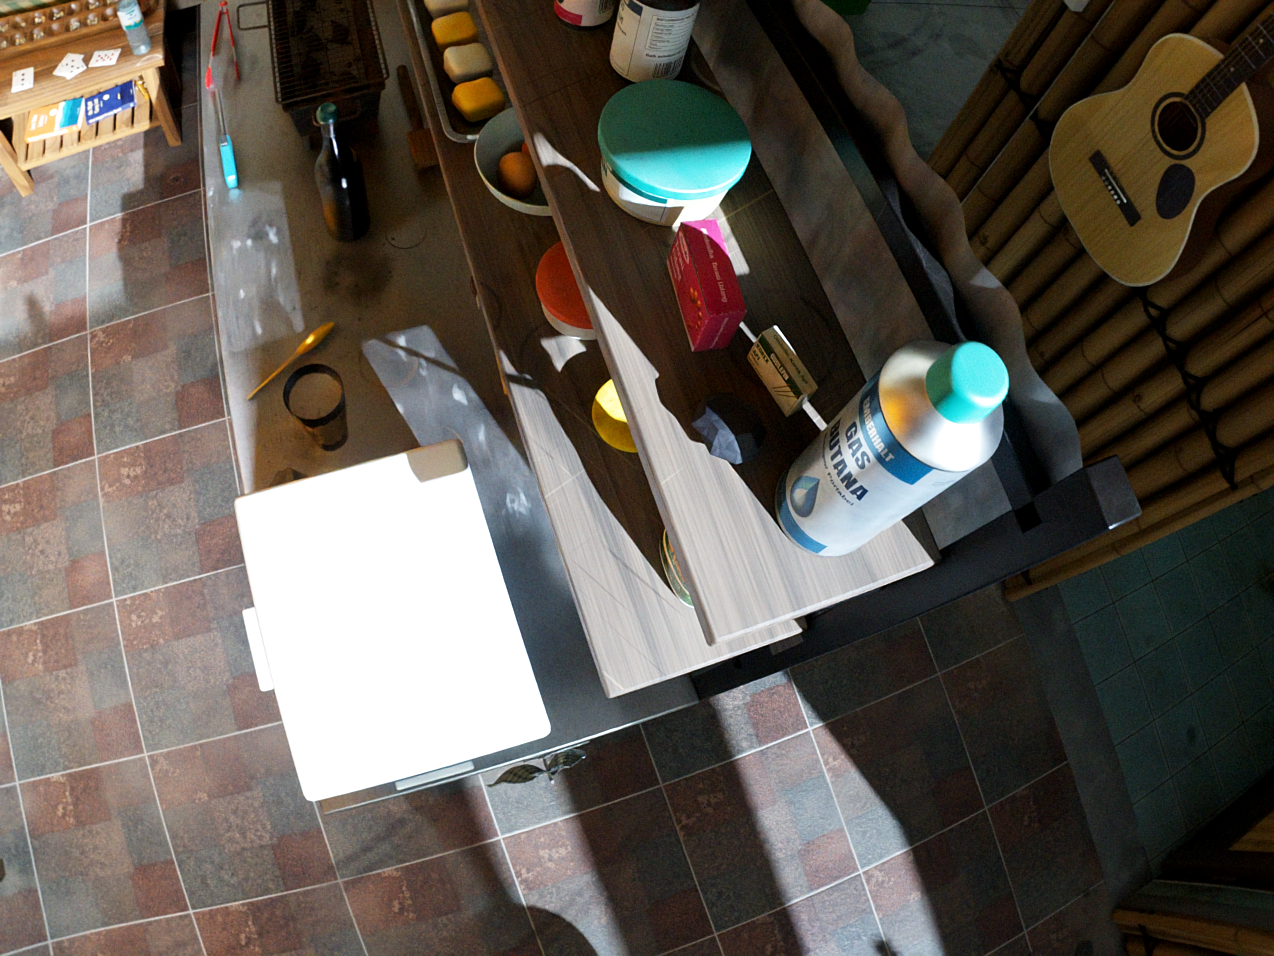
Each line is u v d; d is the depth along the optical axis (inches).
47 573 72.76
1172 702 87.84
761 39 24.86
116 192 89.04
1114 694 87.01
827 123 21.22
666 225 23.63
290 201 55.34
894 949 73.60
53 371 80.08
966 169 76.71
